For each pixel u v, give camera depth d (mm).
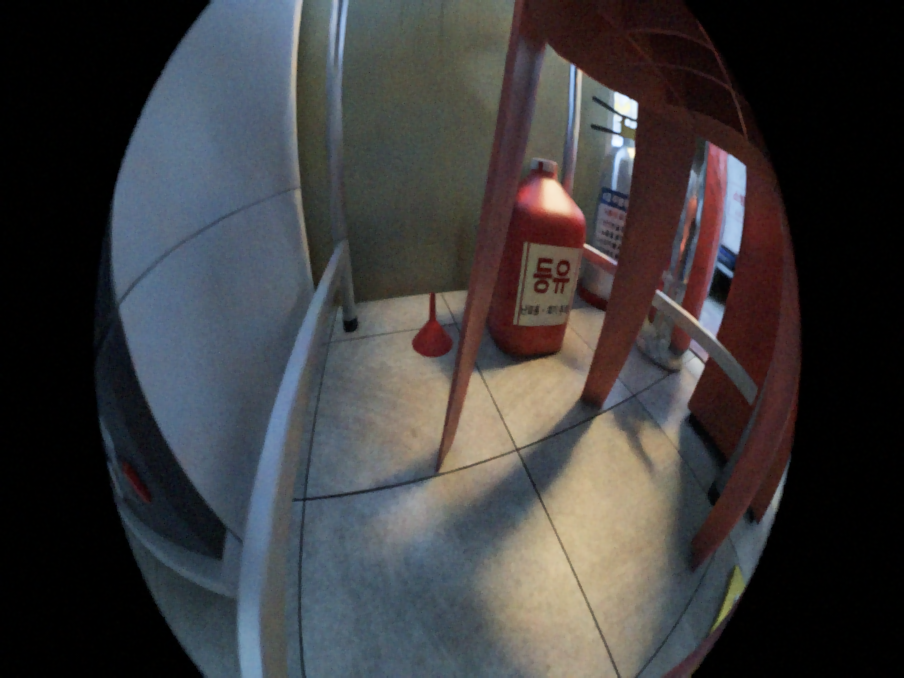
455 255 650
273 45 201
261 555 68
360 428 339
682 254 361
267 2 126
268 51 193
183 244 117
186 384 121
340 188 394
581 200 677
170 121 58
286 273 374
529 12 92
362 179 500
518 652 149
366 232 556
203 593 114
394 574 205
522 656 145
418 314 591
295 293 418
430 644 158
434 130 495
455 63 431
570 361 474
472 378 430
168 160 73
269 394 281
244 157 205
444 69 433
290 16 218
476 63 440
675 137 151
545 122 542
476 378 430
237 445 188
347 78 387
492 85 473
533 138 557
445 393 401
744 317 191
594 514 245
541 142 566
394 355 470
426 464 304
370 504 259
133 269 55
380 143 476
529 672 132
